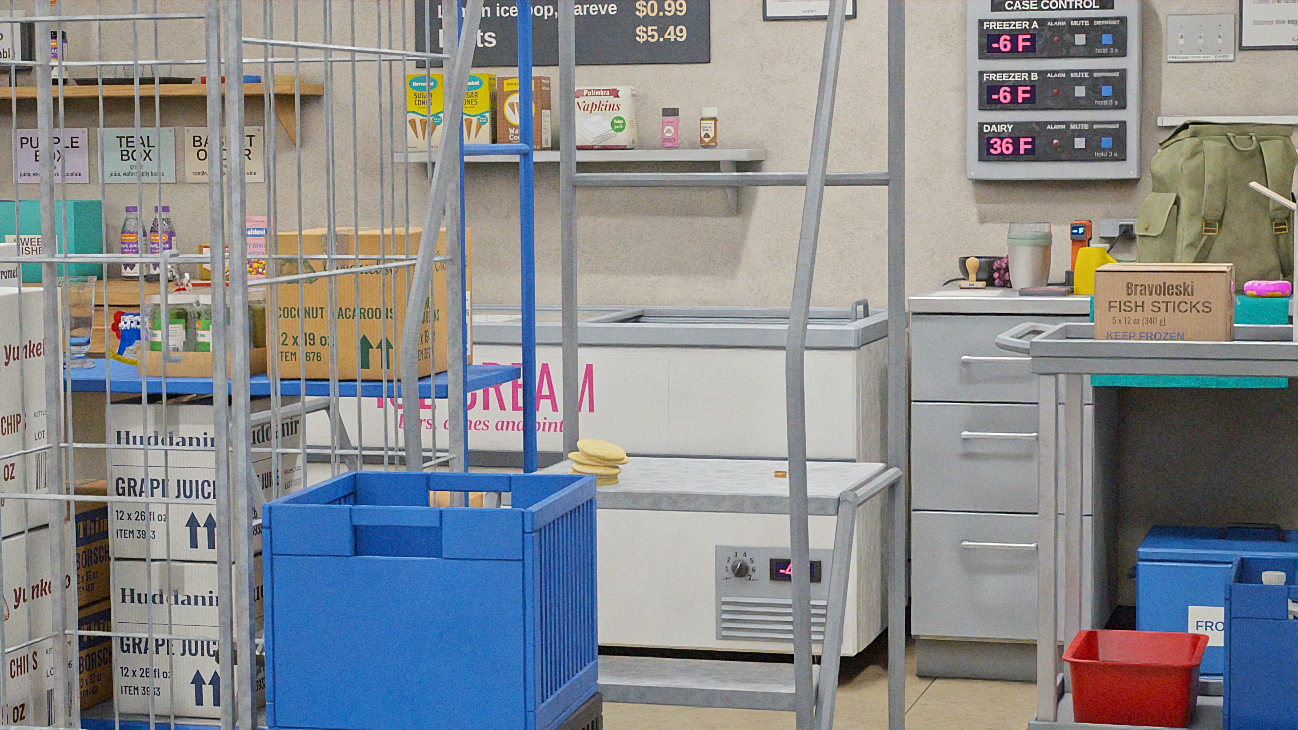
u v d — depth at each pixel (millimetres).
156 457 4769
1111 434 6444
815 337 6059
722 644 6185
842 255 6769
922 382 6152
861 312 6682
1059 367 4671
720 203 6843
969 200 6670
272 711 3158
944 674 6277
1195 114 6503
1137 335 4807
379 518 3111
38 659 4560
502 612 3091
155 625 4797
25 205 7090
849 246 6762
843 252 6767
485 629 3097
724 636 6179
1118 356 4642
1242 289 6056
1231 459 6551
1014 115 6537
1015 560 6130
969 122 6568
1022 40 6507
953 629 6183
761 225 6819
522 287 4918
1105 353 4648
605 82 6897
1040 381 4696
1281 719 4680
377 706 3131
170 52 7218
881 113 6711
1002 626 6151
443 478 3423
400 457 6348
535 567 3087
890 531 4231
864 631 6196
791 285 6811
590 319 6431
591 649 3389
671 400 6168
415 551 3439
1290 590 4656
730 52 6801
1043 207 6622
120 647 4820
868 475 4090
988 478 6130
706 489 3932
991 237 6663
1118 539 6643
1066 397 5076
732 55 6801
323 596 3133
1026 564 6124
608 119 6752
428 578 3105
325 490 3333
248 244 6912
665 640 6222
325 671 3141
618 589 6242
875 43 6699
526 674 3092
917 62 6675
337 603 3130
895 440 4213
